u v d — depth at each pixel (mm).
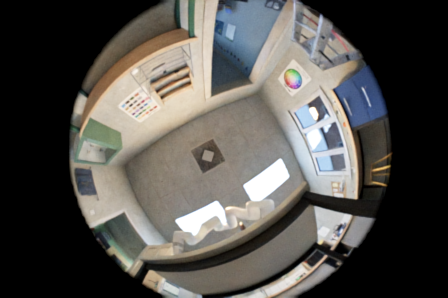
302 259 225
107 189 792
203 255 214
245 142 2293
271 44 906
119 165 1458
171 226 1686
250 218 605
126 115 797
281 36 689
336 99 557
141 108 927
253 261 231
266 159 2314
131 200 1381
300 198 304
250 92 2312
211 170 2079
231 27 1394
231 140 2248
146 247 814
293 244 267
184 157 2028
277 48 982
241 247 227
